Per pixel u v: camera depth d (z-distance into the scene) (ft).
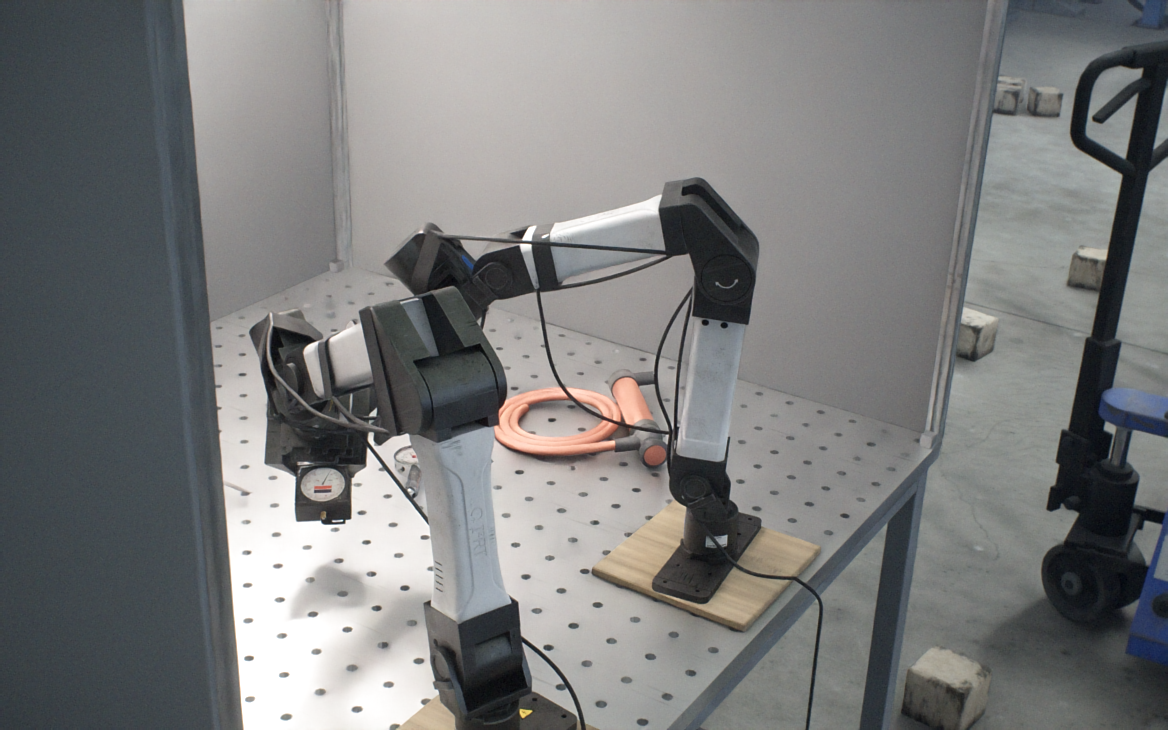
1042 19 29.273
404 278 5.540
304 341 5.263
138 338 2.698
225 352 7.596
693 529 5.826
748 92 6.918
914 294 6.824
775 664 10.252
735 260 5.258
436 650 4.632
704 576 5.772
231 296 8.002
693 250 5.265
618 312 7.771
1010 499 12.387
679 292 7.520
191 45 7.306
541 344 7.811
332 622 5.539
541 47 7.449
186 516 2.809
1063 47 27.177
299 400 4.742
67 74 2.548
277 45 7.801
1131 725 9.788
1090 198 19.489
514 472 6.591
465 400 4.382
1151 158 9.760
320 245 8.505
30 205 2.732
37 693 3.344
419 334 4.558
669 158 7.274
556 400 7.235
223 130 7.635
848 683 10.089
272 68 7.814
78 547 3.046
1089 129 22.403
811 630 10.625
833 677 10.143
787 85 6.799
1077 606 10.802
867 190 6.768
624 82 7.260
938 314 6.795
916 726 9.706
